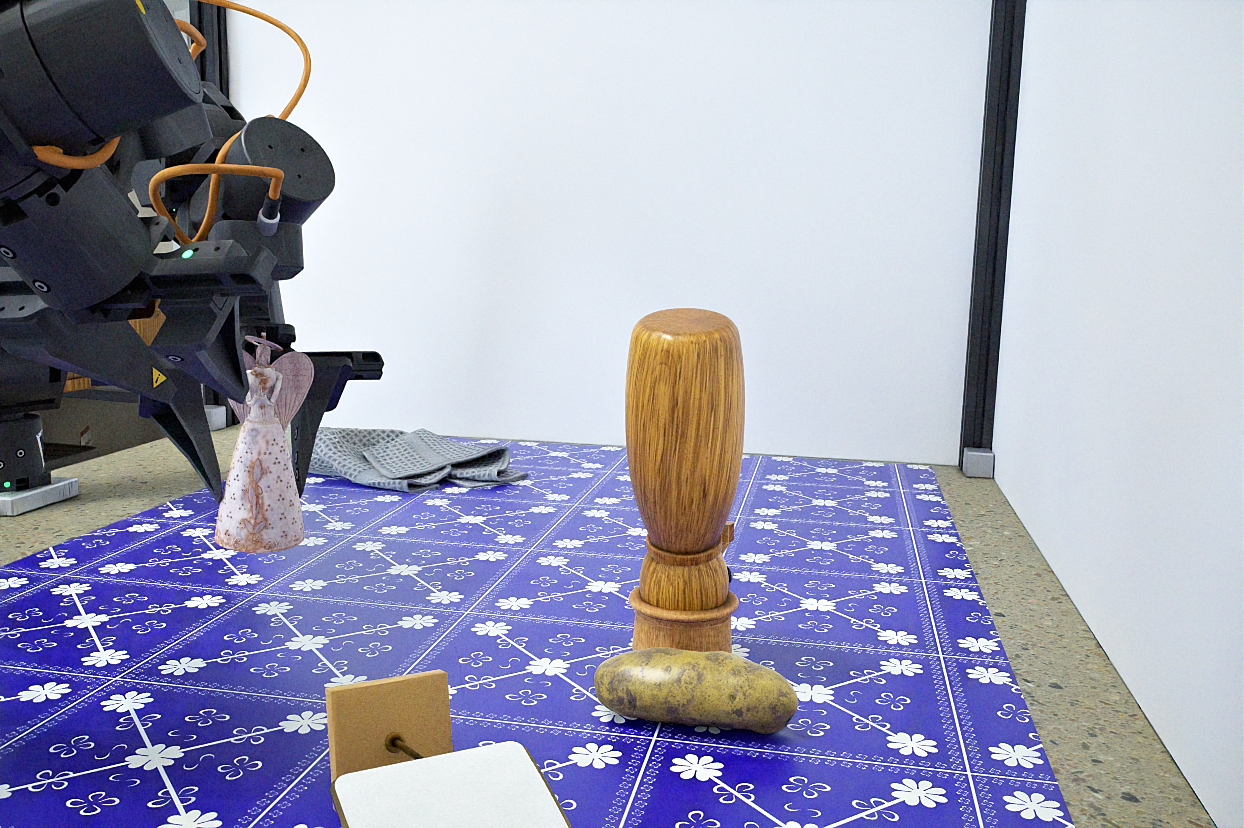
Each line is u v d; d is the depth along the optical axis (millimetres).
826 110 1156
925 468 1165
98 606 689
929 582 773
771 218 1185
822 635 665
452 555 814
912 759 508
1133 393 616
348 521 903
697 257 1207
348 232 1284
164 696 559
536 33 1204
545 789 405
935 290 1163
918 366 1178
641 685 527
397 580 753
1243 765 430
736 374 561
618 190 1213
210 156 671
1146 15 632
